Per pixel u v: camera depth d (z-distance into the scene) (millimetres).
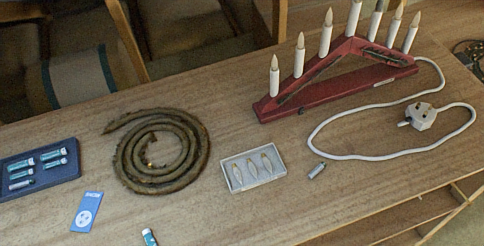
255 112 755
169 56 2182
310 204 640
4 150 741
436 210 903
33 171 696
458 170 665
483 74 1017
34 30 2345
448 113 742
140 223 635
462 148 692
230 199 653
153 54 2179
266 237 610
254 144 720
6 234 635
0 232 637
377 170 673
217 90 809
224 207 645
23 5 2108
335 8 1915
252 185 655
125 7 2477
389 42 717
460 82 789
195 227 626
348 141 714
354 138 717
